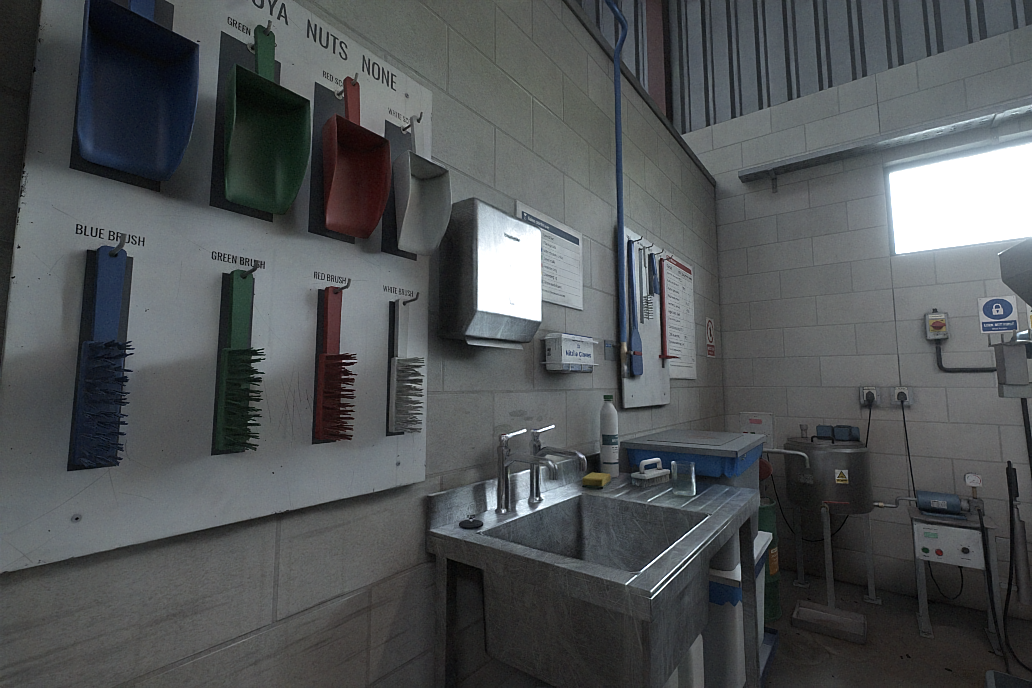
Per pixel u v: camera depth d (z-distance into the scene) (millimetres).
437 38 1244
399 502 1056
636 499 1394
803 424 2899
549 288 1596
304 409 860
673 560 914
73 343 616
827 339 3043
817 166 3154
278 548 840
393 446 1014
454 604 1089
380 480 982
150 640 687
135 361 667
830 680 1938
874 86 2997
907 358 2795
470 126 1330
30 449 579
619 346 2034
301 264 872
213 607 753
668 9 3997
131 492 655
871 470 2856
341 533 939
